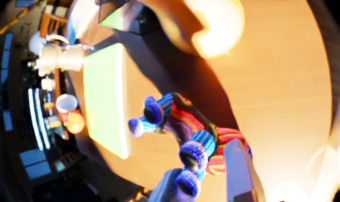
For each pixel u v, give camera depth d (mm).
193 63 145
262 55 100
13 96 2459
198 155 72
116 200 2246
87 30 296
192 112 125
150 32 172
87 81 295
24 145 2674
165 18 64
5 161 1578
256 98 112
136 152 233
